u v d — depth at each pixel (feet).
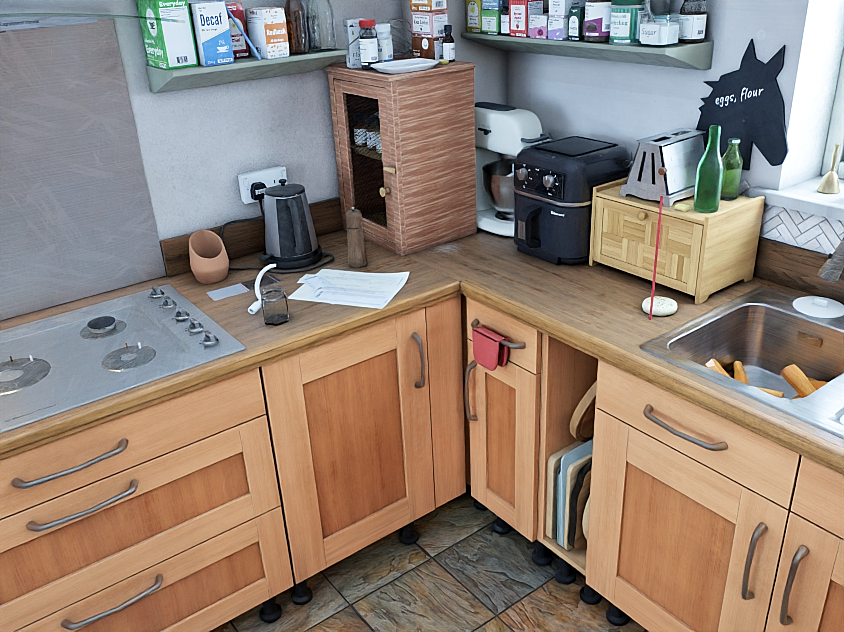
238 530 6.446
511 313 6.515
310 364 6.336
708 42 6.437
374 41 7.119
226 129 7.313
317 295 6.811
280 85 7.499
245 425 6.140
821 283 6.299
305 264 7.442
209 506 6.216
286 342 6.050
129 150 6.821
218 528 6.312
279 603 7.520
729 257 6.376
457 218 7.884
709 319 6.050
